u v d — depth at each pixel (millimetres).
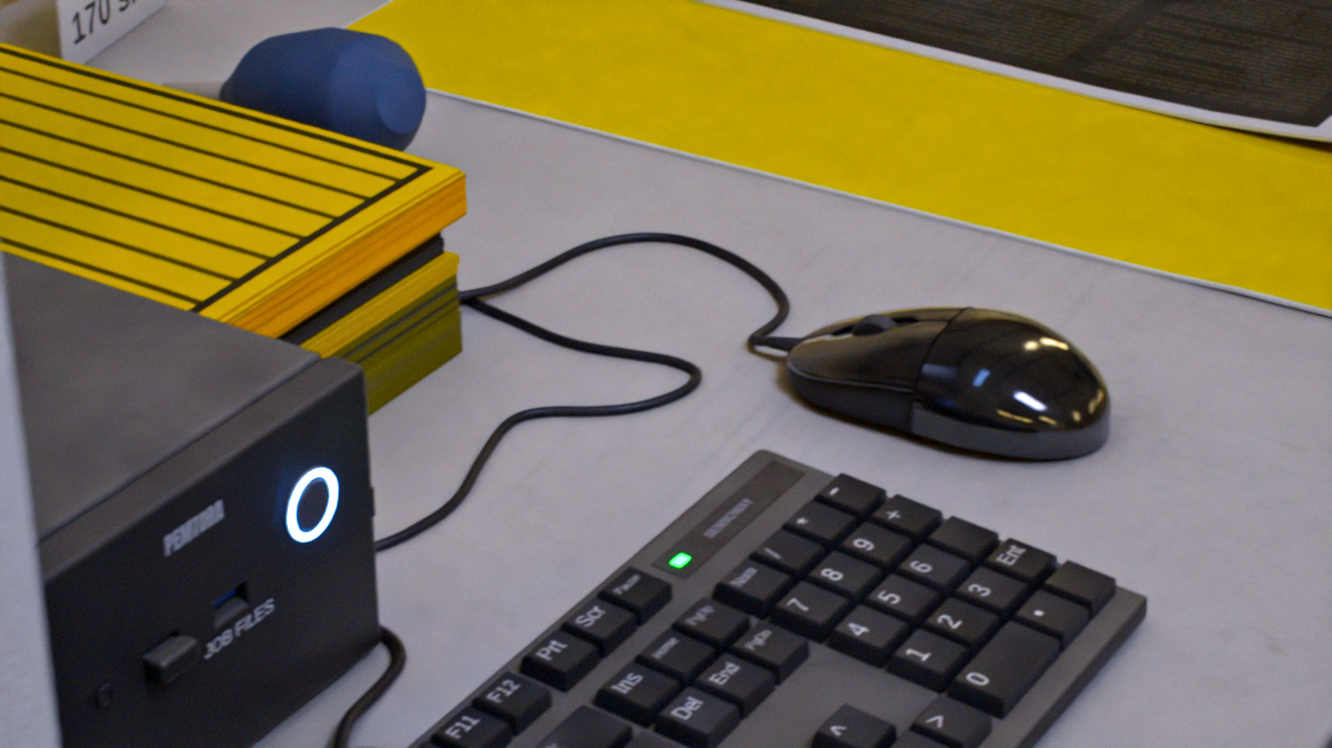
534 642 846
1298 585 907
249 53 1146
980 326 982
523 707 810
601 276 1086
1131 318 1057
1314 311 1058
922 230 1118
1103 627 869
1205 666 870
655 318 1058
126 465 783
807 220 1126
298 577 828
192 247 954
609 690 819
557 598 902
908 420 979
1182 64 1245
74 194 988
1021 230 1115
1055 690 842
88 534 754
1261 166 1163
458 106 1218
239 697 819
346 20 1297
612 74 1243
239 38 1280
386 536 932
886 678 841
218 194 987
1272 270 1086
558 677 826
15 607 268
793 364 1004
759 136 1189
